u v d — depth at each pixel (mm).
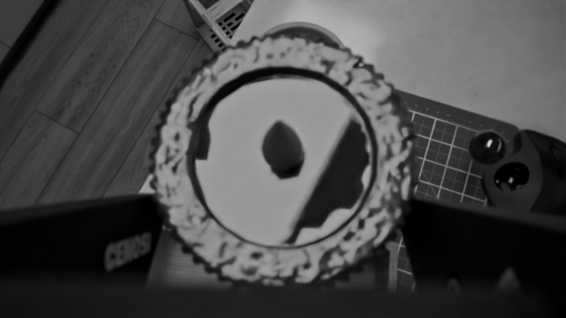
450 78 482
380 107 113
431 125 469
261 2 513
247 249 105
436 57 488
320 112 118
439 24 496
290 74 121
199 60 1499
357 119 117
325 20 504
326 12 506
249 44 119
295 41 118
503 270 67
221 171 115
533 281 59
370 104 113
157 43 1521
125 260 95
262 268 103
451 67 484
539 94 473
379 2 505
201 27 1515
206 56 1501
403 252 442
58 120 1477
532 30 489
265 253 105
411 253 114
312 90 120
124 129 1459
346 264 102
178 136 113
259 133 117
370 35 497
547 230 56
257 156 115
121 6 1558
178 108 115
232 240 106
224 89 117
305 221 110
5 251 54
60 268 67
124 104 1478
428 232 101
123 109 1475
